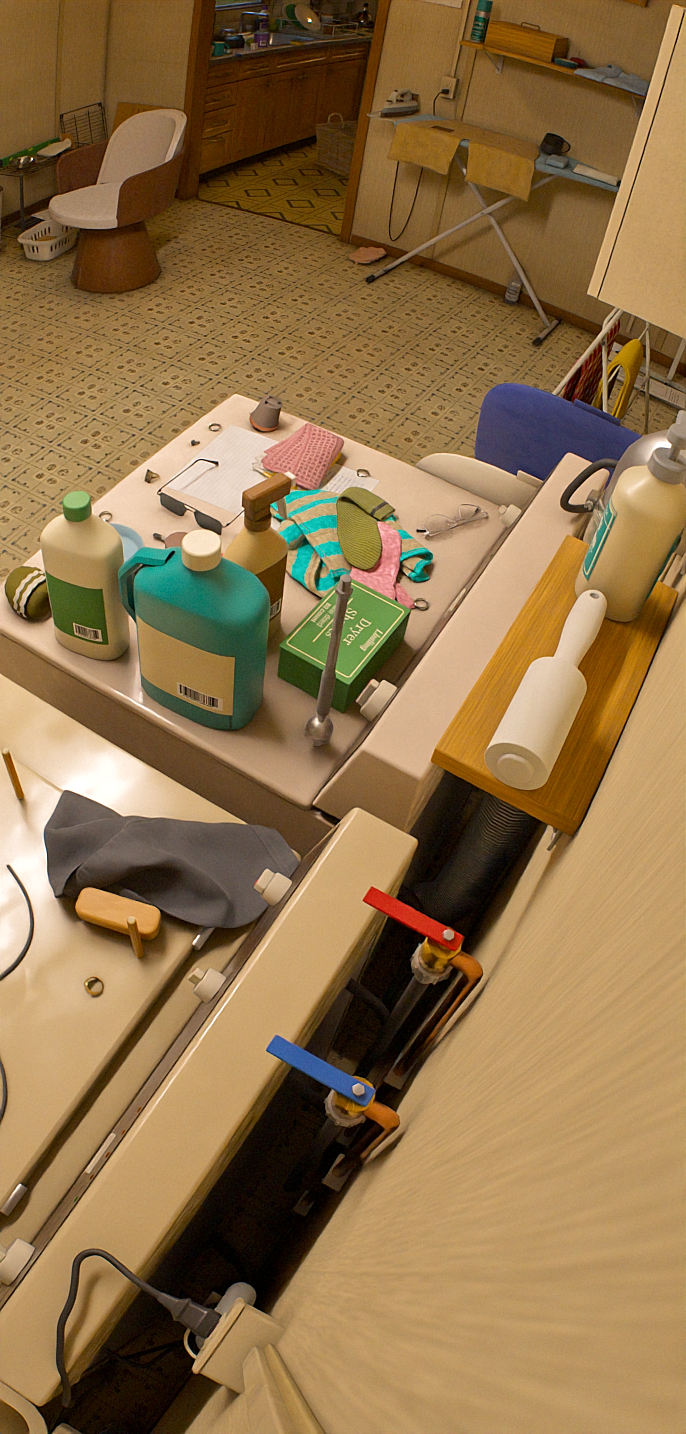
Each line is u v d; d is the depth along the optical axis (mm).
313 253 3976
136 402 3032
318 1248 709
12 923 931
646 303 1218
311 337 3441
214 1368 485
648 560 748
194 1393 906
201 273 3718
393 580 1322
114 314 3414
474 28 2727
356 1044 1834
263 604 1008
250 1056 749
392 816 1024
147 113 3146
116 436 2900
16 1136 793
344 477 1474
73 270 3528
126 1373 1329
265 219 4207
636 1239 126
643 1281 112
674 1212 120
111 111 3996
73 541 1018
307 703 1188
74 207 3170
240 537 1087
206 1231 1242
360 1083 627
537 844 1156
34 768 1073
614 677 775
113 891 959
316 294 3691
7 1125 798
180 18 3358
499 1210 227
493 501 1488
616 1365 98
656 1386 84
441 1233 280
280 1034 765
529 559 1170
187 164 4108
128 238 3377
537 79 2982
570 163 3105
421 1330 211
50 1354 555
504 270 3835
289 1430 222
